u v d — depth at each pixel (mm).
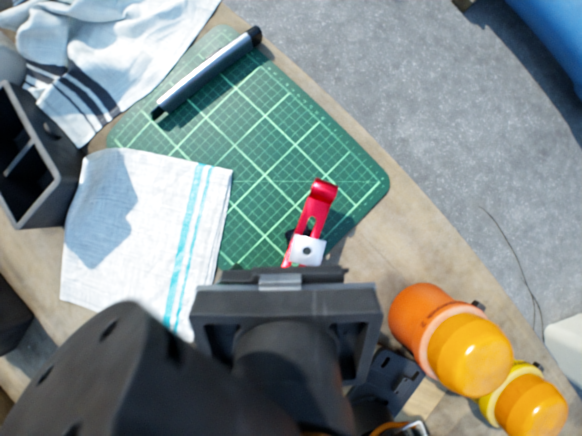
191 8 322
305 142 333
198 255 334
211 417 50
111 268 336
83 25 327
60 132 297
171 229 333
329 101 334
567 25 869
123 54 315
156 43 328
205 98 331
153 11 327
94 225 334
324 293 151
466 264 342
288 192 335
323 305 144
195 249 333
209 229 332
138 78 320
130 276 337
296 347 127
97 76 302
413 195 338
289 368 117
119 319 62
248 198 335
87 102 324
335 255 341
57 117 308
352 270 341
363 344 153
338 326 163
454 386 210
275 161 334
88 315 343
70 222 315
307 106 331
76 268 335
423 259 341
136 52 319
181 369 52
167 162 328
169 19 321
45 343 345
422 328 260
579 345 983
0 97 260
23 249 340
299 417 96
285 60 332
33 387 60
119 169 327
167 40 329
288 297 150
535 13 937
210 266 336
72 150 308
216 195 330
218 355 171
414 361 330
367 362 160
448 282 342
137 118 331
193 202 331
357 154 334
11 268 341
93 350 57
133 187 331
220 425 51
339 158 334
